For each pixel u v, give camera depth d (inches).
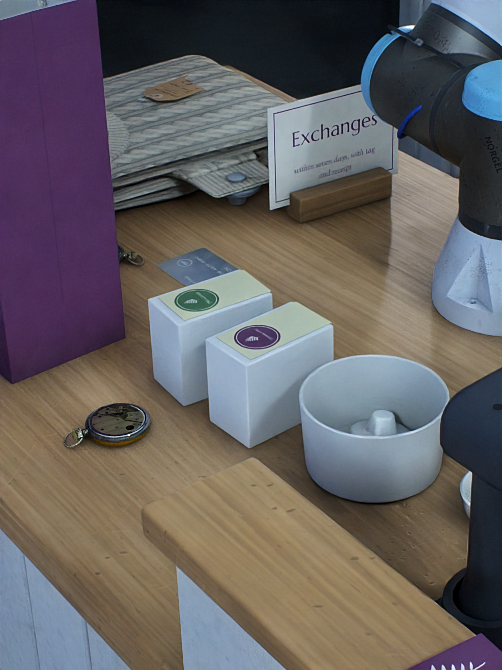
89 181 46.79
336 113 56.46
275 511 32.92
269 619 30.00
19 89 43.90
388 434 43.82
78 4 43.94
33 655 47.73
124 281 53.58
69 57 44.50
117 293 49.30
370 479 41.69
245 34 176.40
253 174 58.07
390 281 53.01
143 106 61.70
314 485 43.14
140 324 51.03
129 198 57.69
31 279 46.94
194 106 61.61
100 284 48.74
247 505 33.13
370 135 57.77
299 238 55.95
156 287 53.14
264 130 59.81
